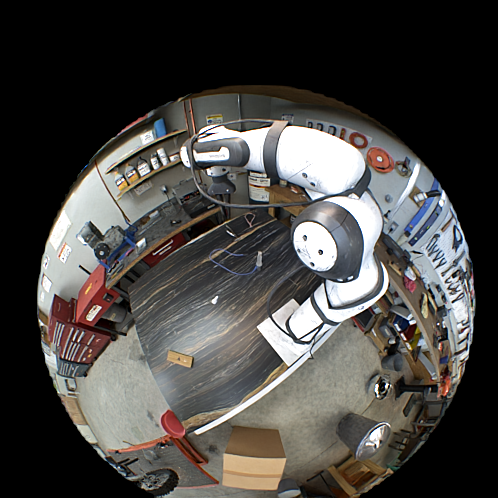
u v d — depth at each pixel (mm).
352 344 1427
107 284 781
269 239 1041
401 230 723
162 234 948
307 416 1141
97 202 471
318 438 1008
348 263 130
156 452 556
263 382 662
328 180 112
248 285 881
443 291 487
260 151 128
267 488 443
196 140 144
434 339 482
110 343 1420
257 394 640
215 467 847
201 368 689
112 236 691
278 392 1268
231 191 389
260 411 1189
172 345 736
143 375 1291
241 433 977
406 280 657
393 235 836
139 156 459
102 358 1305
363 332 1475
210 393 636
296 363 699
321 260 144
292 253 982
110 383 1165
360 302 183
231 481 489
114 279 806
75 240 466
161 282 910
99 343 1154
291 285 877
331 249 126
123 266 834
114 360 1323
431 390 453
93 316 849
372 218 118
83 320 732
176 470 487
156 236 946
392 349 1344
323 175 110
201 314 811
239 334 764
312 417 1131
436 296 599
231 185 372
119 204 716
